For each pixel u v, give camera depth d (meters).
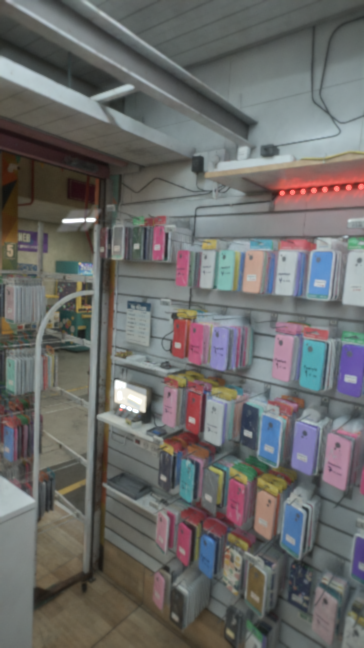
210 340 1.687
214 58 1.761
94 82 2.057
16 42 1.736
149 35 1.621
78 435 4.455
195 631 2.035
